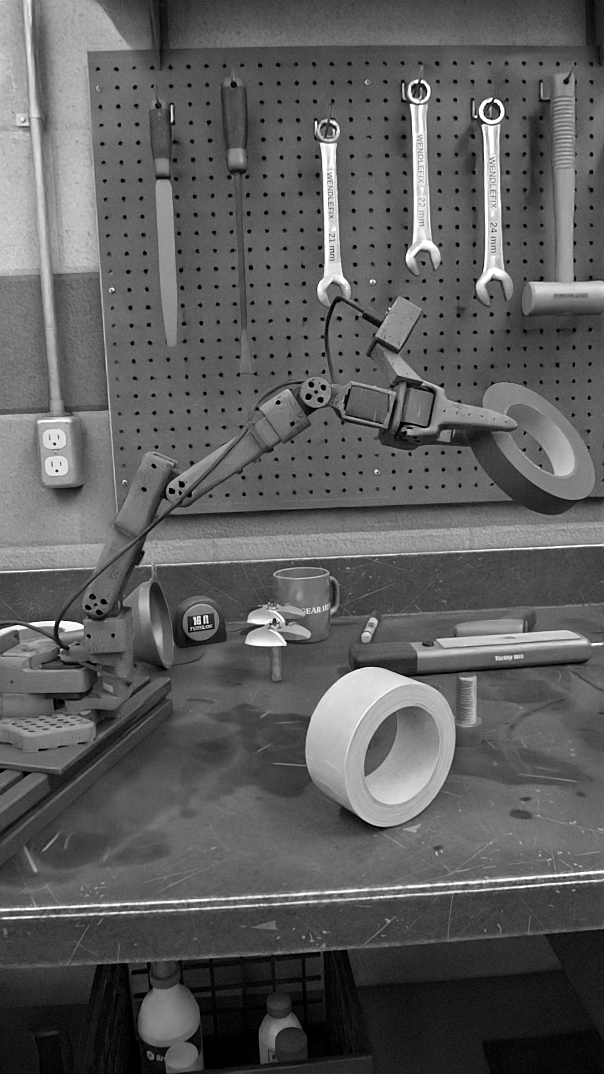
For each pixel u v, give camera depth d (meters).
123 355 1.075
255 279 1.068
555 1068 1.058
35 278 1.076
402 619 1.151
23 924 0.475
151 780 0.647
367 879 0.493
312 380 0.582
